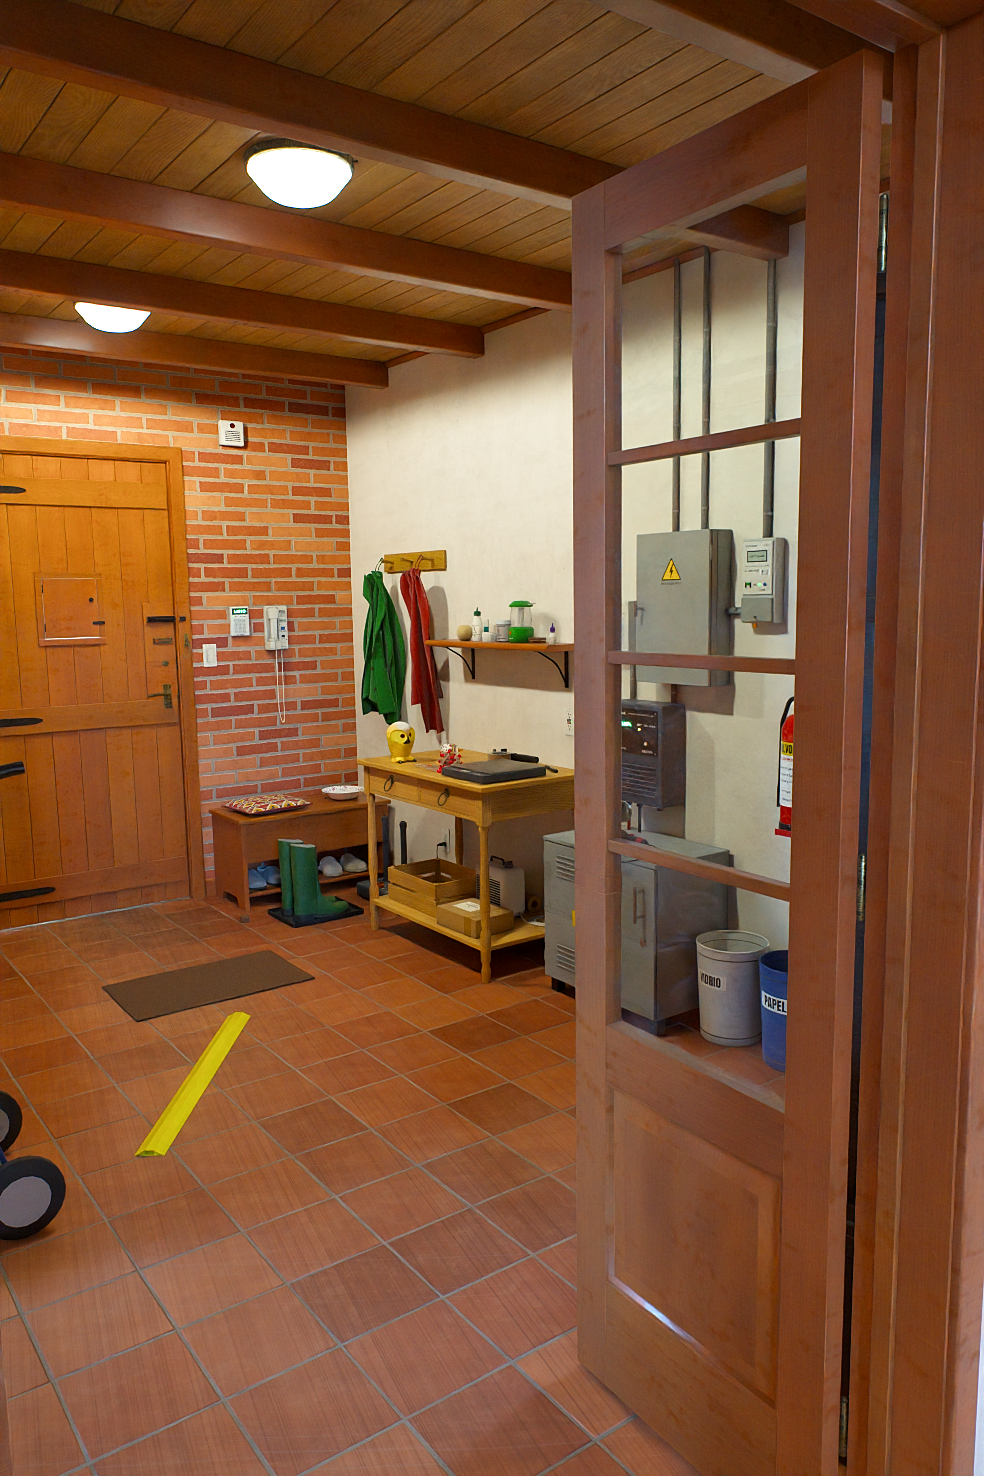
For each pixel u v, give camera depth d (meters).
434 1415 2.013
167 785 5.433
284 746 5.774
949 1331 1.485
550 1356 2.165
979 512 1.334
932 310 1.349
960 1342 1.478
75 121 2.645
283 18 2.193
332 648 5.885
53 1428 1.996
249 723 5.642
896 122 1.374
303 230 3.321
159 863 5.434
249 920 5.121
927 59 1.320
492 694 4.936
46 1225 2.618
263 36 2.262
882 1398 1.565
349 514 5.857
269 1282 2.414
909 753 1.430
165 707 5.365
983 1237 1.485
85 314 4.172
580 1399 2.048
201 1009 4.038
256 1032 3.815
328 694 5.898
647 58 2.381
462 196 3.180
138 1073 3.498
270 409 5.534
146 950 4.737
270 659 5.676
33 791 5.055
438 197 3.185
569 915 4.016
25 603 4.950
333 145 2.524
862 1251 1.584
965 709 1.373
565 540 4.418
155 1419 2.015
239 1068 3.524
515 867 4.592
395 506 5.465
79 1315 2.311
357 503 5.775
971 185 1.303
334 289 4.110
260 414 5.505
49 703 5.062
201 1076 3.431
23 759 5.015
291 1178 2.847
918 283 1.358
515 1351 2.180
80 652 5.116
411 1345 2.203
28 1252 2.541
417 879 4.721
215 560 5.445
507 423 4.657
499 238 3.557
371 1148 2.998
